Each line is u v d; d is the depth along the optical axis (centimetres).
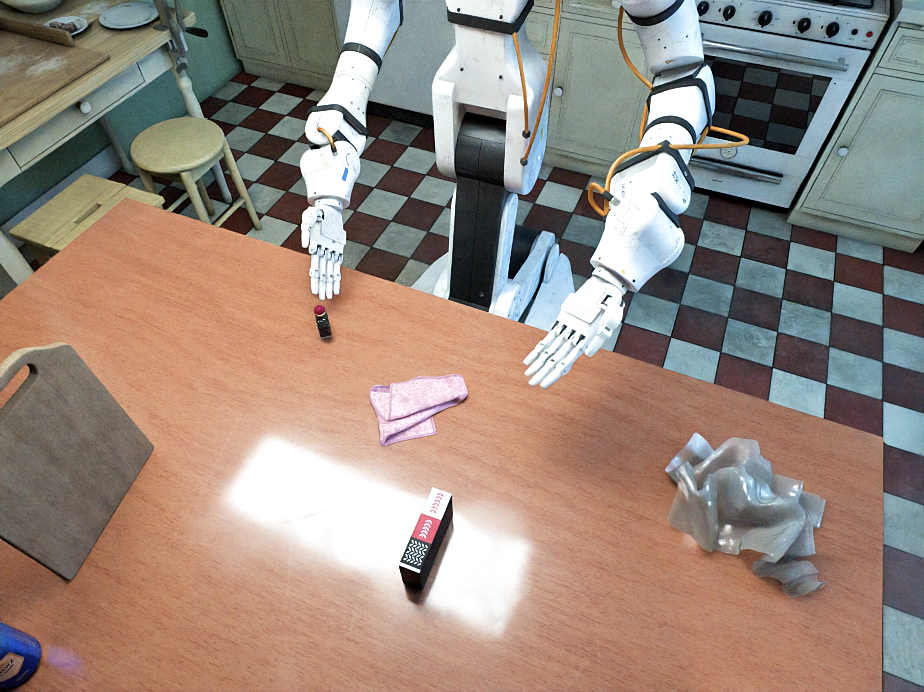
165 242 133.7
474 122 122.5
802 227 249.4
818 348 210.6
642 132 107.9
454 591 87.4
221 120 301.7
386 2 122.5
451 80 113.0
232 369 112.2
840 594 86.8
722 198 261.3
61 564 85.9
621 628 84.2
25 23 187.7
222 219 229.4
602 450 101.3
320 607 86.2
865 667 81.0
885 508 174.6
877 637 83.2
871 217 232.5
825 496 95.9
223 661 82.0
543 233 179.1
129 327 118.7
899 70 194.9
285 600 86.8
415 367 112.1
